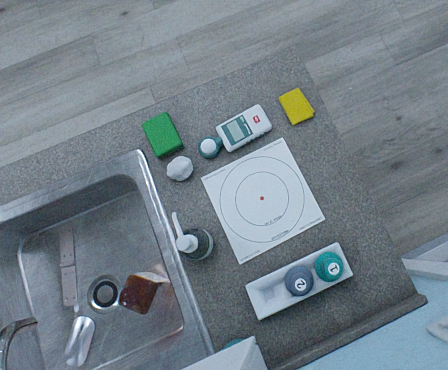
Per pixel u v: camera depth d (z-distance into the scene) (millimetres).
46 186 1063
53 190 1057
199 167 1075
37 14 2260
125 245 1168
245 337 952
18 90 2124
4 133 2054
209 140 1062
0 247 1103
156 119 1079
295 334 952
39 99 2108
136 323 1106
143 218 1191
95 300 1124
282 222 1028
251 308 971
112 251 1163
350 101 2087
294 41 2192
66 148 1094
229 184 1058
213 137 1078
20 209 1043
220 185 1057
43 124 2067
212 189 1054
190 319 962
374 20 2225
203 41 2197
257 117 1084
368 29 2209
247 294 980
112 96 2108
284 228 1023
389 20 2224
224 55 2171
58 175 1072
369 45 2180
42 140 2041
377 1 2260
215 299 978
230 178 1062
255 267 999
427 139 2022
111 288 1131
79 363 1065
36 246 1169
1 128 2062
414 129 2039
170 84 2125
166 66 2156
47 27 2234
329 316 963
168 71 2147
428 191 1946
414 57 2156
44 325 1105
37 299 1126
